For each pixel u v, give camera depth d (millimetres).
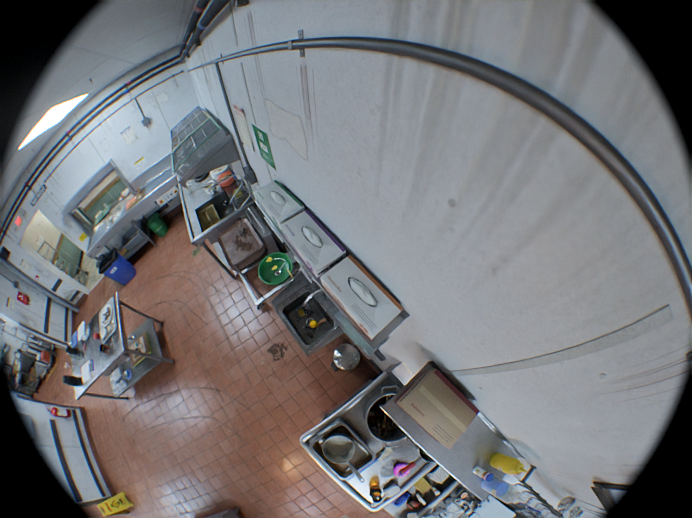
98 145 1237
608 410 106
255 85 519
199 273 2509
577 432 174
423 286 473
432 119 218
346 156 419
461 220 283
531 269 214
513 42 78
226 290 2398
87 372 856
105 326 1160
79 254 2525
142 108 1484
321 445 925
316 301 1489
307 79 336
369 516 1106
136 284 2370
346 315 651
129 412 1367
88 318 1923
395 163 325
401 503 727
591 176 95
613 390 103
